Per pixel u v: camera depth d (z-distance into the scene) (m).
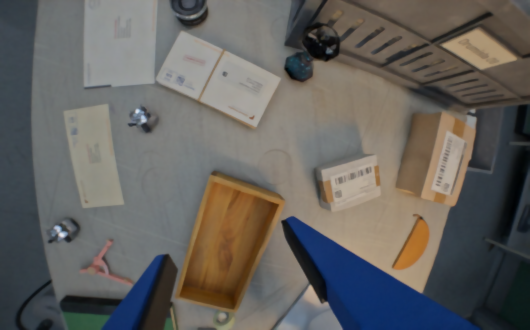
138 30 0.314
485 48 0.222
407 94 0.446
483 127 0.749
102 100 0.324
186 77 0.326
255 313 0.463
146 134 0.353
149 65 0.331
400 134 0.458
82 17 0.288
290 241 0.061
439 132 0.376
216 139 0.381
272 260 0.445
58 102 0.305
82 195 0.341
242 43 0.359
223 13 0.342
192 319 0.434
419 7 0.202
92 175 0.340
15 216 0.929
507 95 0.336
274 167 0.411
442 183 0.400
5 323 0.998
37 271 1.005
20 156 0.891
